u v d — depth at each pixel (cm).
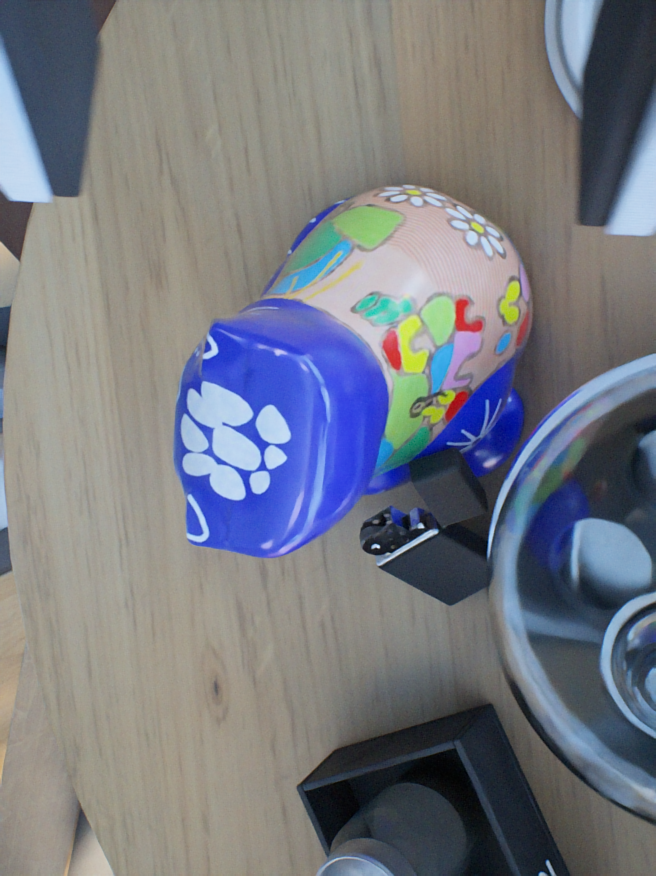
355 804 63.0
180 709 66.6
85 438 65.9
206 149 60.6
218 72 59.7
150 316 63.3
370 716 62.7
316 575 62.4
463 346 51.6
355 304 49.7
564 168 54.7
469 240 52.5
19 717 185.0
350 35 57.1
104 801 69.4
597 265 54.9
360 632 62.1
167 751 67.4
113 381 64.7
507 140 55.4
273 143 59.3
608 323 55.2
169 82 60.7
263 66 58.9
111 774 68.9
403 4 56.0
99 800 69.5
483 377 53.2
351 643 62.3
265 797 65.7
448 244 51.9
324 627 62.7
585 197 9.3
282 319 47.3
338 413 45.8
